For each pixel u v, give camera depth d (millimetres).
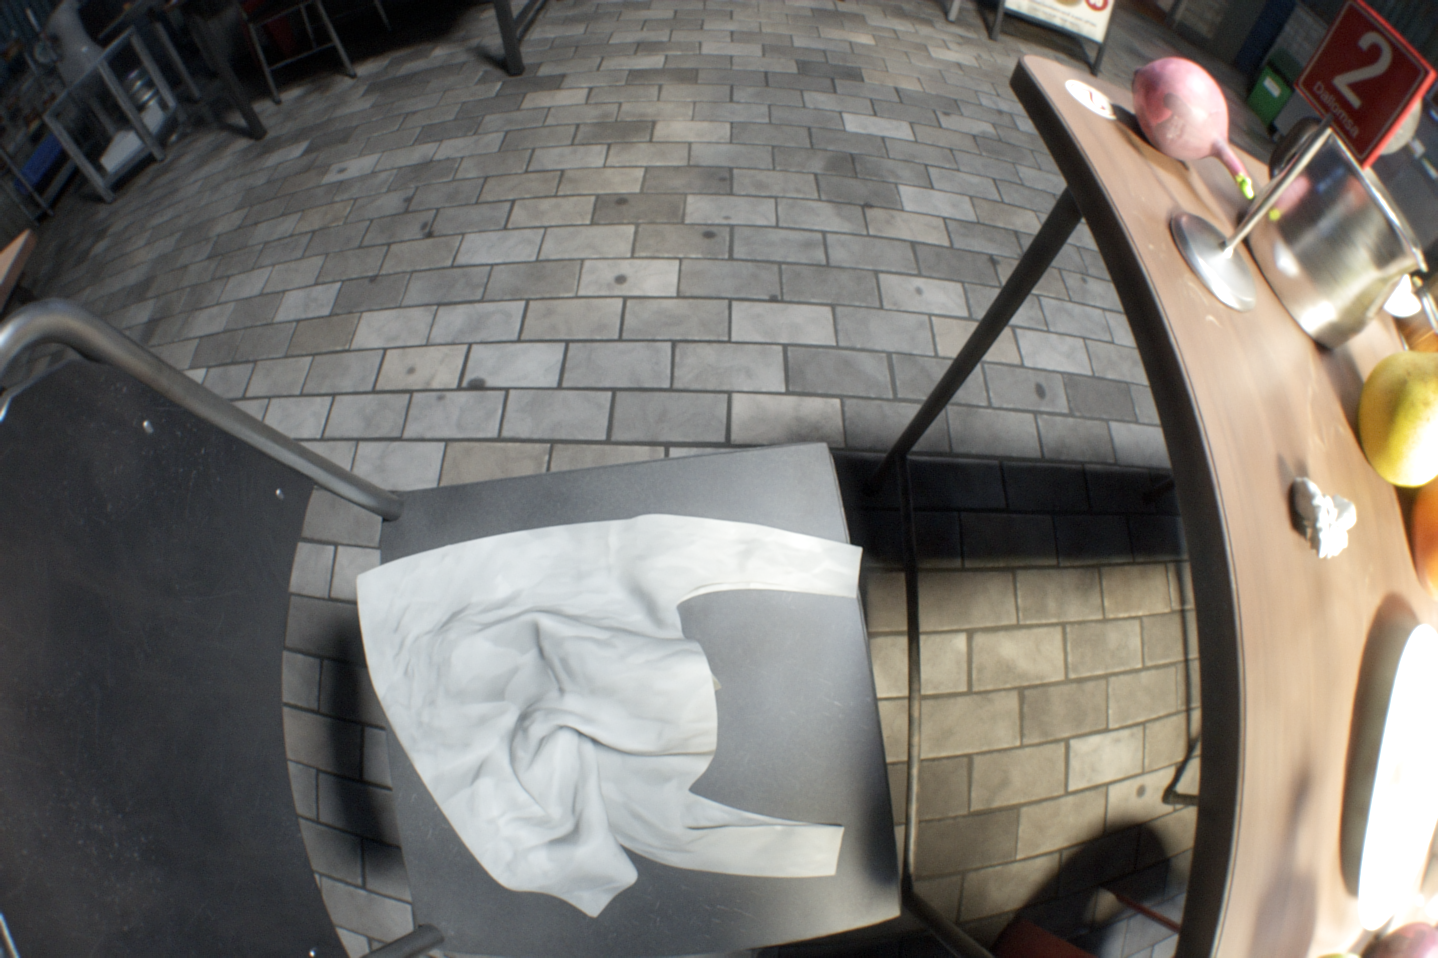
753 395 1021
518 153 1265
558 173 1233
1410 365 125
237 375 1040
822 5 1650
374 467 962
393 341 1060
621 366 1038
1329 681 134
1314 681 135
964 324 1094
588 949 329
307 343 1062
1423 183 710
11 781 72
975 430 1008
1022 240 1197
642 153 1256
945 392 623
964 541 935
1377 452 158
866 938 703
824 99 1368
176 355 1068
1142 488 976
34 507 123
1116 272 224
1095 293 1153
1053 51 1698
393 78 1480
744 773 383
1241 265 200
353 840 726
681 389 1025
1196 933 114
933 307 1105
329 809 743
